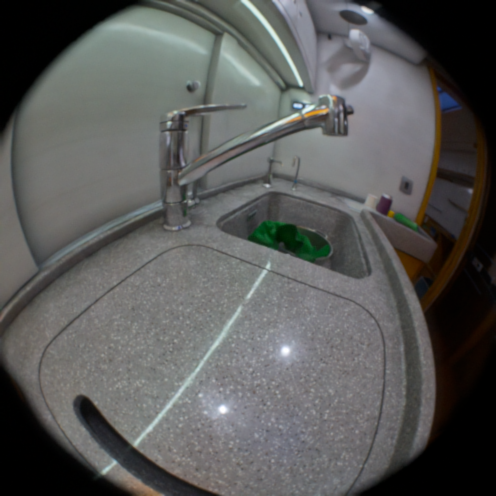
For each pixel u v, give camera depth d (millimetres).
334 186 822
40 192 99
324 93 563
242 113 470
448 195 1137
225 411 84
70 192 156
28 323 61
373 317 164
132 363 100
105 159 195
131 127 208
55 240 149
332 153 736
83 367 75
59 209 145
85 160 159
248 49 276
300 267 240
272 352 132
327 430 64
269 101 594
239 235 468
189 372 108
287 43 210
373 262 272
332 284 214
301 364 121
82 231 201
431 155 399
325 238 561
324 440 56
